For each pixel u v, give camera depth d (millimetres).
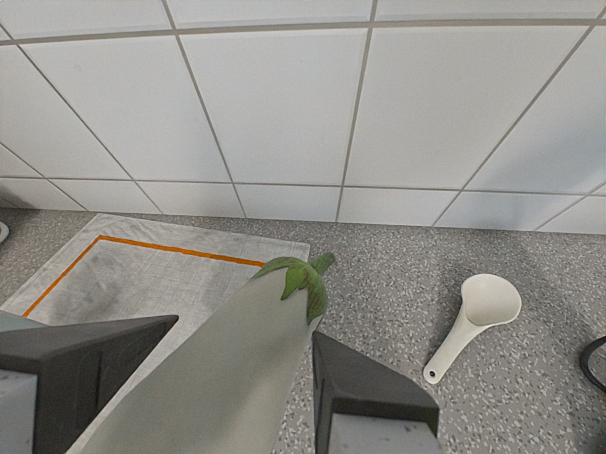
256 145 208
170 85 170
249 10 130
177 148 219
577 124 165
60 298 239
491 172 209
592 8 115
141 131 207
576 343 193
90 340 60
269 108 178
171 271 256
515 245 263
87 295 240
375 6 124
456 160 202
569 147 181
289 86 163
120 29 143
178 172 247
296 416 169
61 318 224
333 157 212
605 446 150
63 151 236
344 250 268
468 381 179
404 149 198
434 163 207
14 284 253
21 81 176
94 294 241
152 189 276
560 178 207
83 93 181
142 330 80
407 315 215
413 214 270
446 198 242
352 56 144
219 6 130
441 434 159
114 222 313
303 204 273
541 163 196
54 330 63
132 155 232
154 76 165
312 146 204
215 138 206
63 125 208
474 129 176
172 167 241
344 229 289
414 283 237
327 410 51
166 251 275
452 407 168
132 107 187
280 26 135
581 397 168
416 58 142
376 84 157
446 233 279
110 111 192
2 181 289
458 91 155
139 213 324
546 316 209
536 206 239
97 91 178
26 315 228
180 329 214
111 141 219
